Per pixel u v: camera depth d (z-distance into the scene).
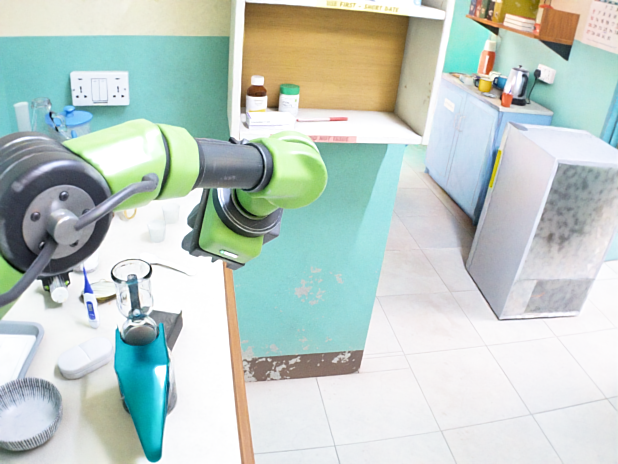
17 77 1.131
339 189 1.484
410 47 1.251
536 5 2.854
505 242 2.246
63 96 1.182
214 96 1.268
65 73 1.155
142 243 0.980
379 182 1.499
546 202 1.964
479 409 1.799
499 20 2.870
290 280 1.623
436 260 2.719
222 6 1.155
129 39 1.149
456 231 3.037
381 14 1.231
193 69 1.220
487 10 2.997
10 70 1.118
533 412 1.795
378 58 1.292
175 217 1.084
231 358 0.734
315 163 0.379
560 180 1.918
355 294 1.709
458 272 2.632
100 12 1.100
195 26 1.167
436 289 2.476
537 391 1.895
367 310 1.759
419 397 1.837
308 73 1.278
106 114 1.231
